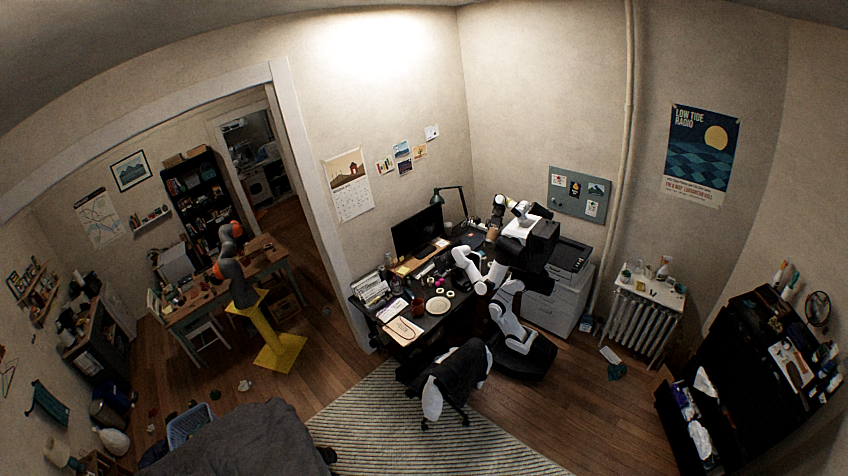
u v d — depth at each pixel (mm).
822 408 441
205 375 2602
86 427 1502
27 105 465
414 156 2318
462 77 2386
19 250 1489
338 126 1807
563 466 1577
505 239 1603
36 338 1374
